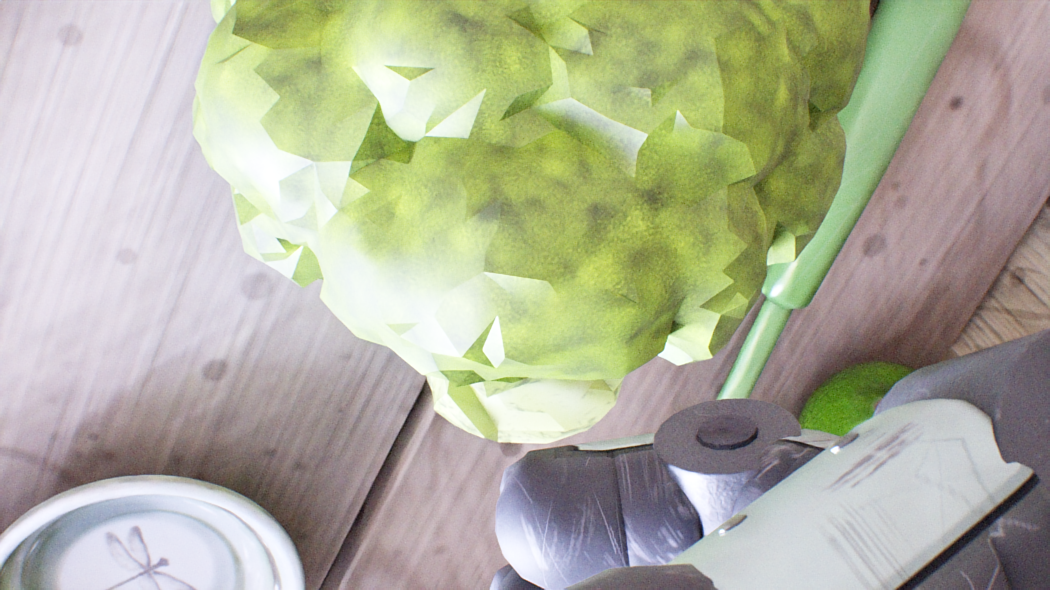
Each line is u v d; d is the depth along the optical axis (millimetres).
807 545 84
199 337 381
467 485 439
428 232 228
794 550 84
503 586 149
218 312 379
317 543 435
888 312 452
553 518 132
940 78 406
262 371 394
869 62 376
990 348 98
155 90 338
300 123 237
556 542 132
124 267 363
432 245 228
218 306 378
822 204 270
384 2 230
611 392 355
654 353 241
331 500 427
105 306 367
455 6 227
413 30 227
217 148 249
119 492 373
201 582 419
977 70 408
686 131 226
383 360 404
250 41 241
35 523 370
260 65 239
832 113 266
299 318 387
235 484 413
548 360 233
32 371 371
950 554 85
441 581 459
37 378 373
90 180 346
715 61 225
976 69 408
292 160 239
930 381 101
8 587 392
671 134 228
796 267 402
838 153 269
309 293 384
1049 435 90
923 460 88
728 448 132
